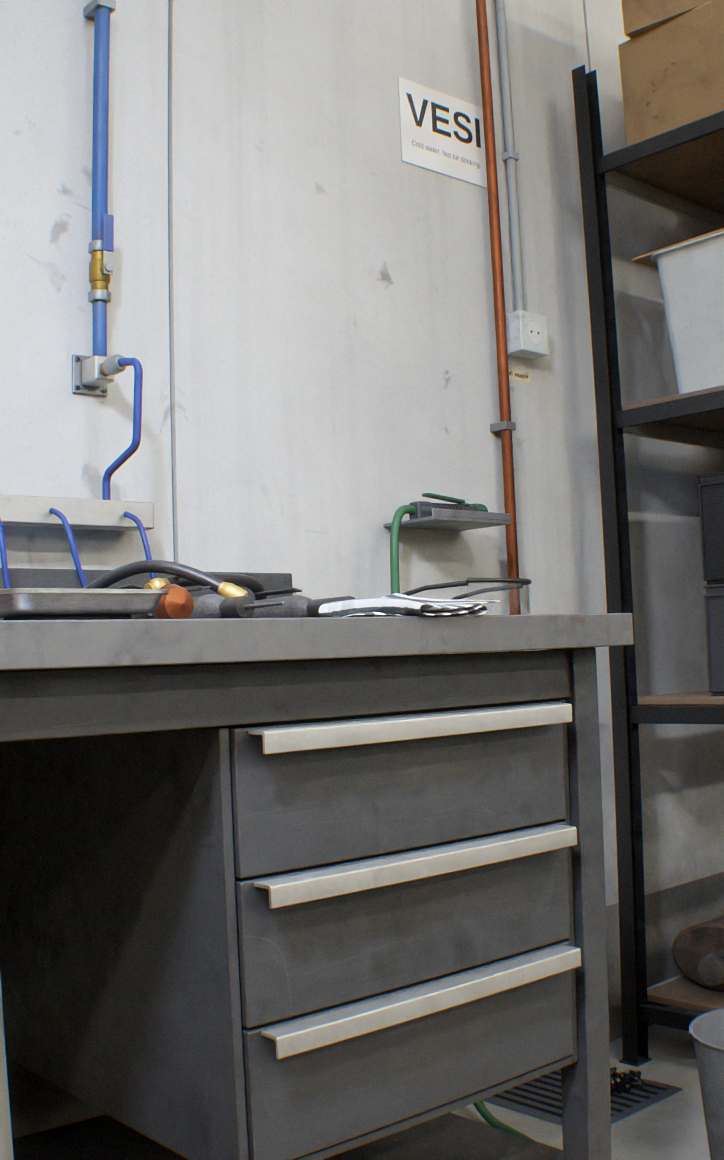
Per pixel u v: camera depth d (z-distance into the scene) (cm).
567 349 259.4
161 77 195.2
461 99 243.9
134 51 191.9
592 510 260.4
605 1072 145.0
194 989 116.6
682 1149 192.2
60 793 138.2
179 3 198.6
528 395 249.6
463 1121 162.3
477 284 242.1
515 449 245.5
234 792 114.1
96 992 131.7
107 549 182.5
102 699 105.2
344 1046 119.6
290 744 115.0
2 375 173.1
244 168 205.3
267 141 209.2
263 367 204.9
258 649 111.3
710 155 249.0
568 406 257.9
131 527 177.7
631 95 250.6
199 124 199.7
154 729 108.5
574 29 272.4
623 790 240.7
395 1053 123.9
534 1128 206.0
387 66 230.4
